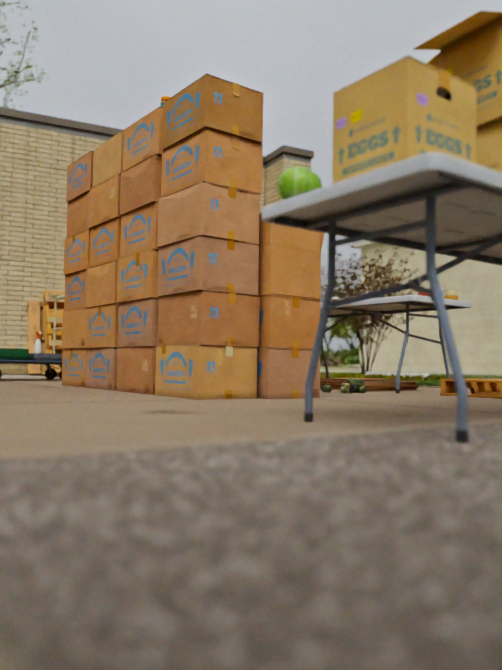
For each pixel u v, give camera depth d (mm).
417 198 1812
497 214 2081
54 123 8709
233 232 3574
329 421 2221
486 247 2281
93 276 4628
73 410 2501
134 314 4092
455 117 1933
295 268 3766
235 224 3583
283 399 3614
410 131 1809
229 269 3558
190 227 3534
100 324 4512
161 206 3810
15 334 8434
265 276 3682
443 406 3205
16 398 3216
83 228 4872
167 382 3706
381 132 1890
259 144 3705
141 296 4001
